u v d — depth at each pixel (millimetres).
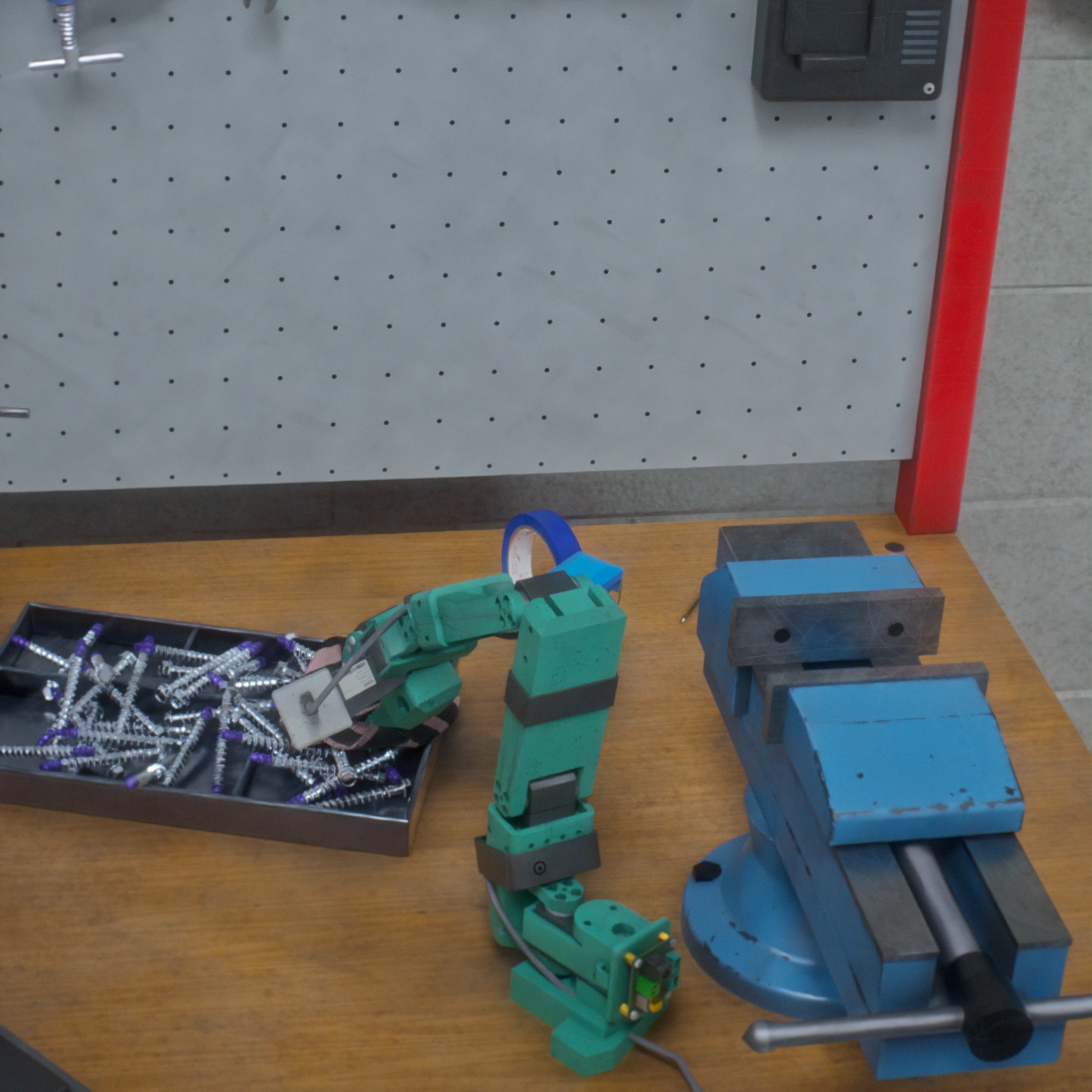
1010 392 2292
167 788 1666
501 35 1844
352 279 1900
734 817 1724
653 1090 1483
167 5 1790
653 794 1742
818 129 1919
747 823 1719
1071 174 2213
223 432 1932
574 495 2254
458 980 1560
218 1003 1527
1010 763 1457
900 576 1613
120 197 1842
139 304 1878
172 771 1703
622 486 2259
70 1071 1465
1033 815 1743
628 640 1910
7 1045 1390
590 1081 1487
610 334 1957
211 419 1926
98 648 1849
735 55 1883
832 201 1945
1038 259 2241
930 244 1975
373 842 1662
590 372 1967
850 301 1983
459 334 1934
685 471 2264
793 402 2010
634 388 1980
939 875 1428
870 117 1922
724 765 1776
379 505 2223
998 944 1389
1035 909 1386
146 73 1808
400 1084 1475
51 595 1915
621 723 1814
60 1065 1469
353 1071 1482
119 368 1896
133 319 1882
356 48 1828
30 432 1904
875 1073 1363
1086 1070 1516
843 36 1848
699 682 1866
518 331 1942
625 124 1889
